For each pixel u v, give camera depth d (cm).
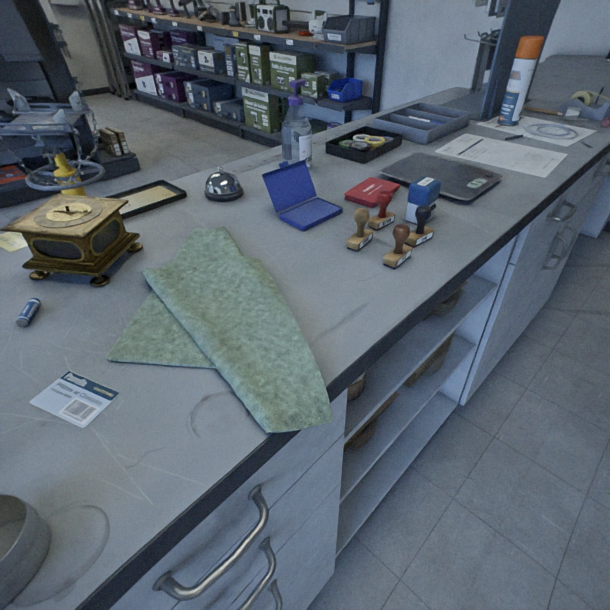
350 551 119.8
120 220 70.9
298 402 48.1
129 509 39.4
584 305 208.4
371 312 62.0
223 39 392.8
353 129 132.7
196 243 76.3
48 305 62.8
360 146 113.4
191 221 83.9
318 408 48.6
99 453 43.8
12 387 50.7
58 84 298.2
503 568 117.2
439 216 86.5
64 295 64.7
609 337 190.4
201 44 423.2
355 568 116.4
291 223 82.8
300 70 327.4
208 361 53.3
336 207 87.4
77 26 494.7
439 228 82.5
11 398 49.4
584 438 149.4
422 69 298.6
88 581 35.1
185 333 57.4
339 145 116.4
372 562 117.6
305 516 71.6
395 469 127.9
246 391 48.1
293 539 72.1
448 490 133.9
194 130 425.5
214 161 359.2
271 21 327.5
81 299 64.0
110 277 68.5
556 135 128.4
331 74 326.3
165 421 46.9
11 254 73.6
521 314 155.4
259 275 66.4
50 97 309.8
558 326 196.0
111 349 54.9
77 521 38.6
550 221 119.1
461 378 141.1
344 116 355.3
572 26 234.6
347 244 75.6
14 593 34.6
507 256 109.1
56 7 477.9
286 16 329.5
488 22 258.6
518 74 127.3
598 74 196.2
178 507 39.5
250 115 386.6
